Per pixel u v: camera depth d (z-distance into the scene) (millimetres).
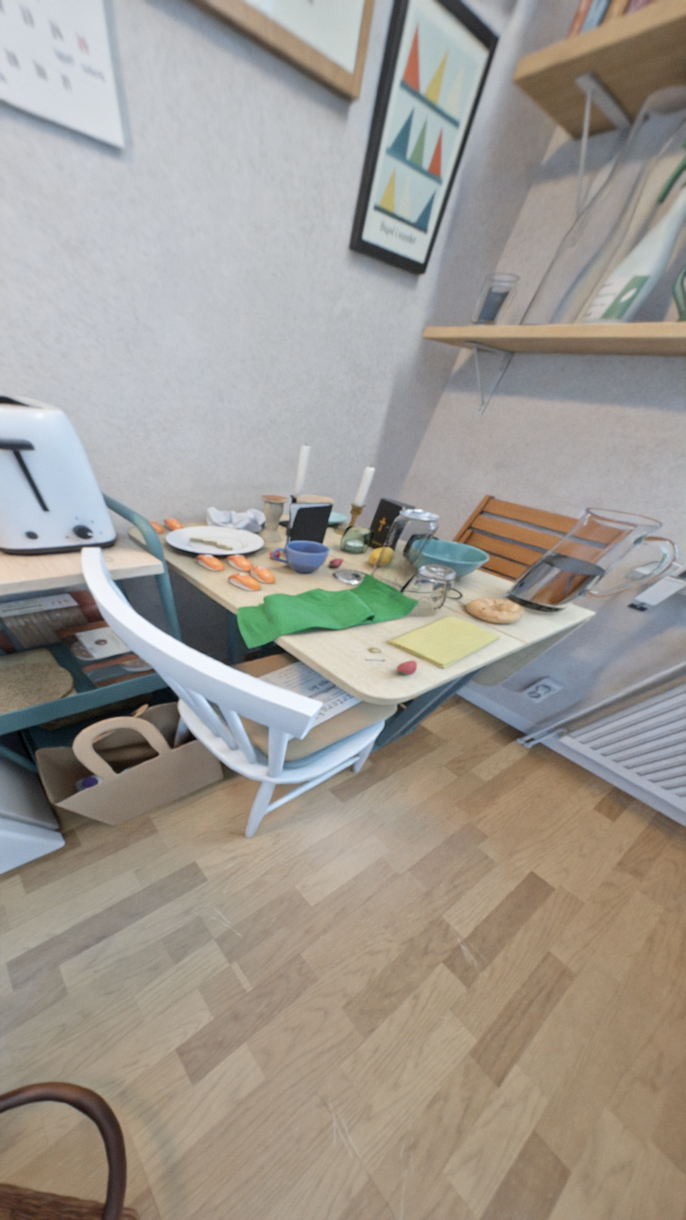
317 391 755
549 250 663
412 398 883
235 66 407
